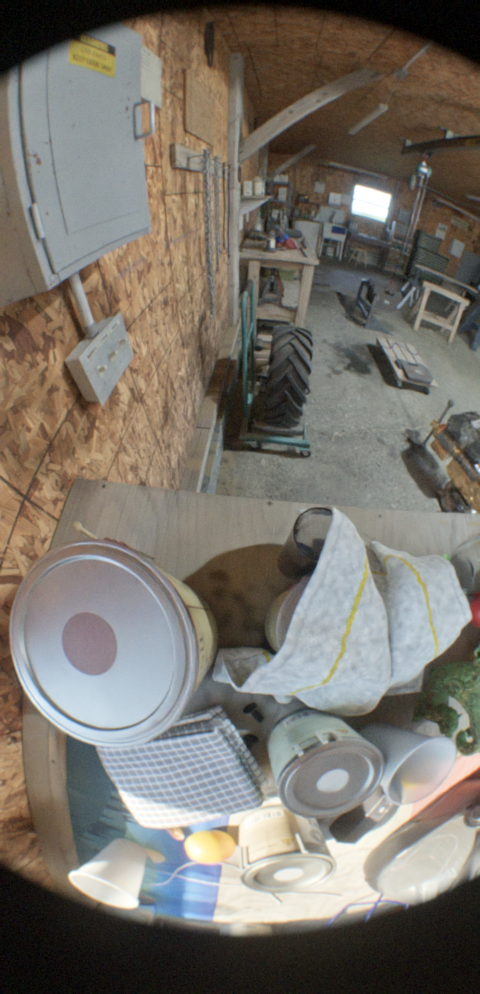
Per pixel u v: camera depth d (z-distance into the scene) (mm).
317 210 4117
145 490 421
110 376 447
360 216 4056
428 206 3191
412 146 898
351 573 233
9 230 109
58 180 105
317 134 1485
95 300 389
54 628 146
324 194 3715
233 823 136
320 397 1990
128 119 109
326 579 225
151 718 117
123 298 483
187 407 1175
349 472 1632
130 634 153
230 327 1968
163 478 958
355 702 214
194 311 1033
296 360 1238
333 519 245
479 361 2732
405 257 4475
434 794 120
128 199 226
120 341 448
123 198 215
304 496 1535
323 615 216
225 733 196
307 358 1225
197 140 458
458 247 3721
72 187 128
